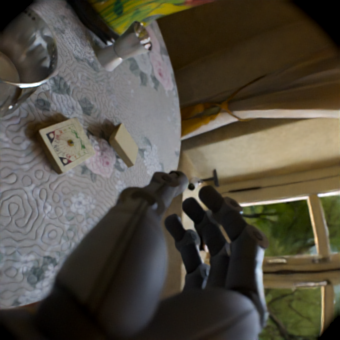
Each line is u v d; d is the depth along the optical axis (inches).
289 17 29.32
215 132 31.47
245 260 3.51
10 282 5.69
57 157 7.68
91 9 9.91
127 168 12.10
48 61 6.01
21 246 6.29
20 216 6.46
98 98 10.90
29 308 27.63
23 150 6.92
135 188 3.57
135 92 14.39
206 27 33.49
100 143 10.49
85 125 9.78
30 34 5.71
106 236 2.07
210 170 37.41
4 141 6.34
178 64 41.43
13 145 6.61
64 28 9.29
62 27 9.18
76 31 10.04
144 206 3.04
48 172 7.69
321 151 28.60
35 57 6.19
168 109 19.05
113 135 10.44
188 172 34.23
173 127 19.34
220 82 34.81
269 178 36.20
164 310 1.99
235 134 29.37
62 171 7.78
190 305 2.11
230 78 33.88
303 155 30.10
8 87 4.59
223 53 37.22
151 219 2.65
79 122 9.48
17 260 6.07
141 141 13.97
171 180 4.66
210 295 2.32
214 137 31.23
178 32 34.76
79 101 9.66
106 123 11.15
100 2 9.71
